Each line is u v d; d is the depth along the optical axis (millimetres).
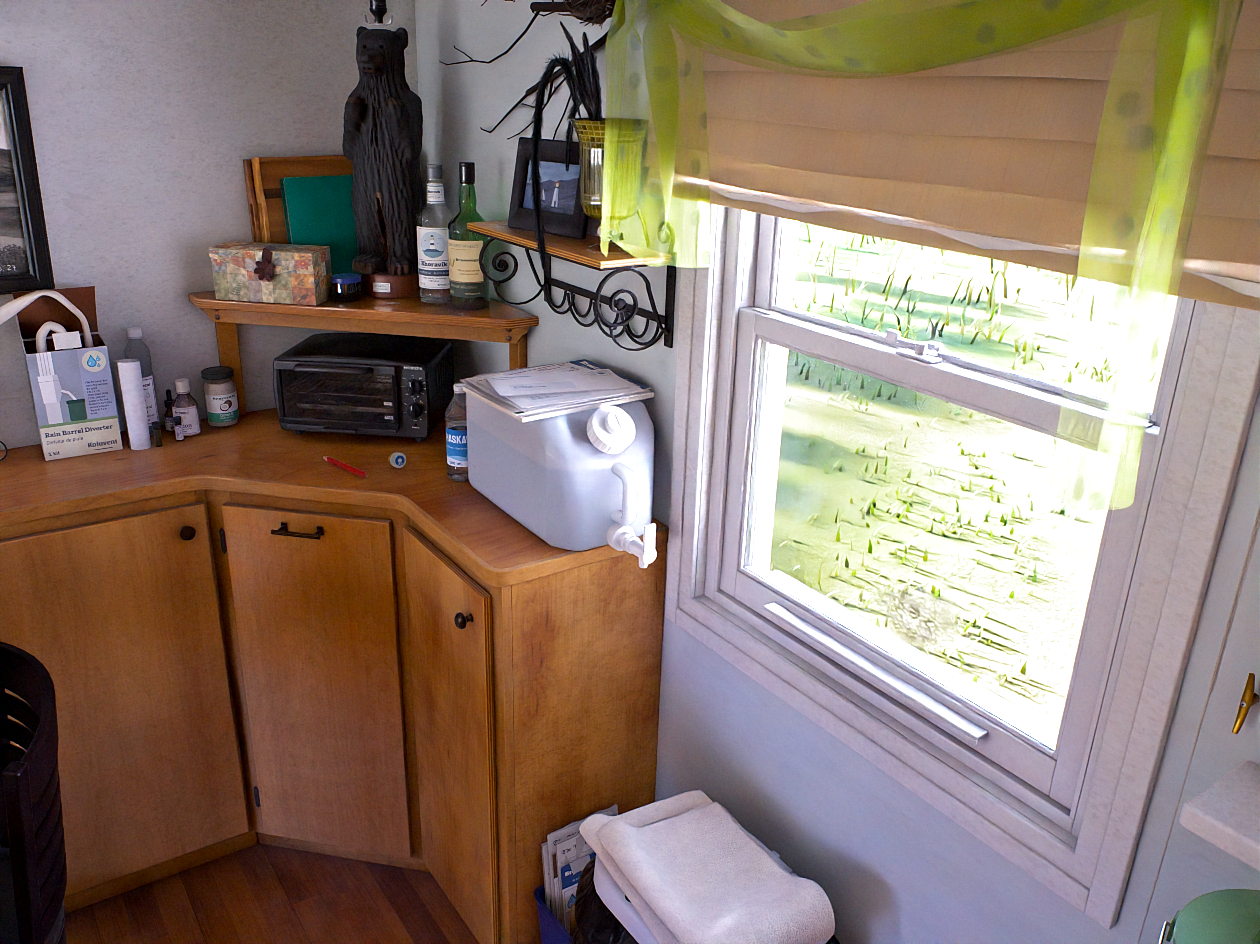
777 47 1379
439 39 2340
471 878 2111
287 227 2349
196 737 2286
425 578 2001
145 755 2230
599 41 1795
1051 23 1053
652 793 2159
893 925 1623
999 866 1418
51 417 2135
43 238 2083
